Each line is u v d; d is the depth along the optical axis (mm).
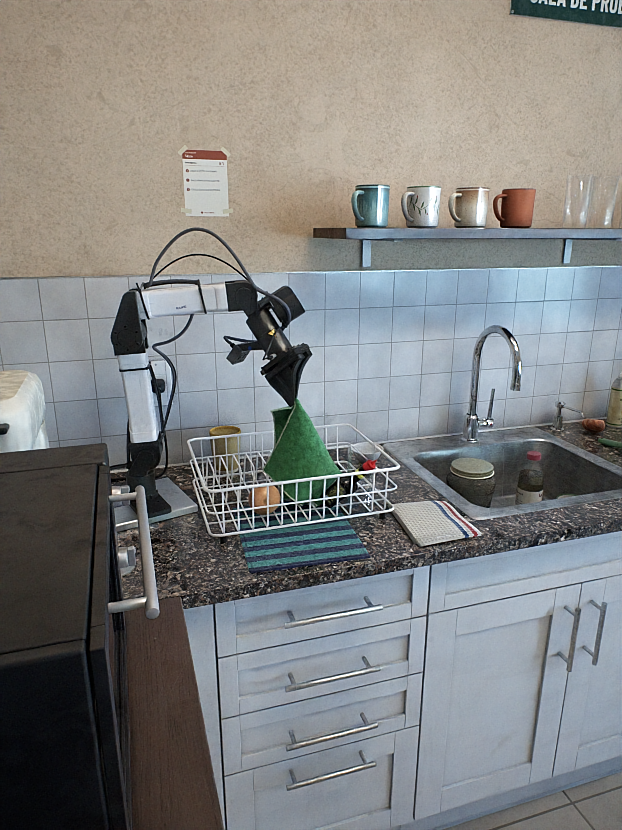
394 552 1184
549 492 1816
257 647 1173
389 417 1775
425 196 1428
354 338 1670
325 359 1661
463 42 1538
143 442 1300
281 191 1506
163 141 1394
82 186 1370
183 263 1484
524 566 1338
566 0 1585
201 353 1552
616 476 1571
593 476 1647
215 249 1498
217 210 1472
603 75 1682
